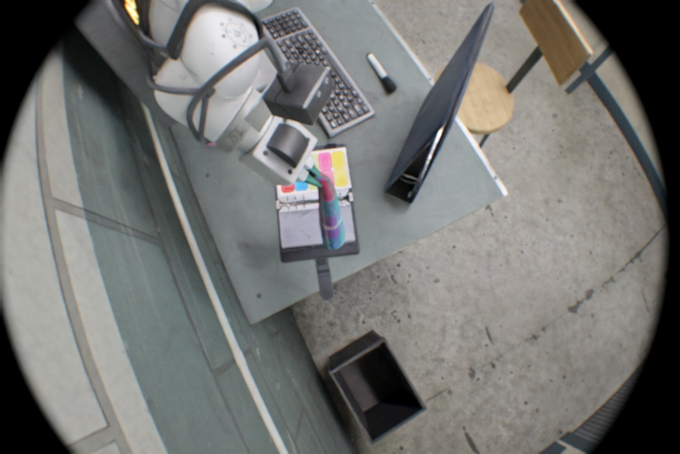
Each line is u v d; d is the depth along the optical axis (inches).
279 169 13.36
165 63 10.45
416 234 27.08
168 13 10.56
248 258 26.49
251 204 27.54
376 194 27.85
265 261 26.44
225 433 13.10
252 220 27.22
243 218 27.25
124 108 18.98
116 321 9.81
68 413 6.08
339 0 32.97
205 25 9.18
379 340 41.74
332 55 30.51
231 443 13.11
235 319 22.68
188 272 18.21
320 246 26.49
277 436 18.48
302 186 27.44
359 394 50.65
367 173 28.28
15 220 6.94
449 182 28.17
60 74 11.79
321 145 28.85
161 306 13.31
